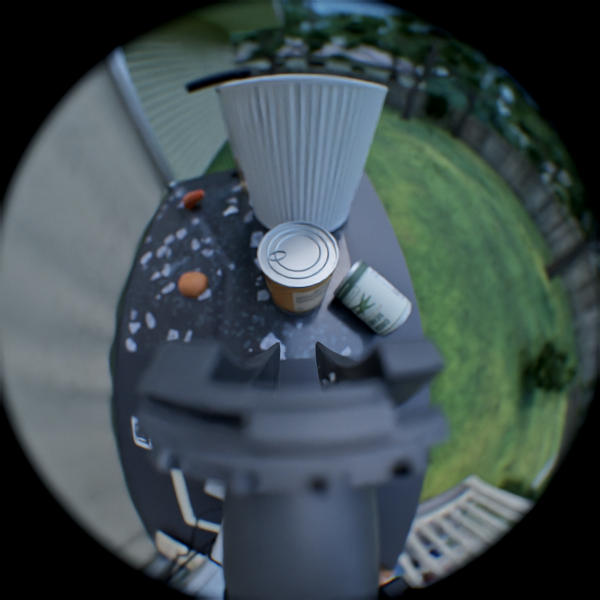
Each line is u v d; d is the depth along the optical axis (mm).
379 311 244
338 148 181
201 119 1359
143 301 327
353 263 349
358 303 257
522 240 1555
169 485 186
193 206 408
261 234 376
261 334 302
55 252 125
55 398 92
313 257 217
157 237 392
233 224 390
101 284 269
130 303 326
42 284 101
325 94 105
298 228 233
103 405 216
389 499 181
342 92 102
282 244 225
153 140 289
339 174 228
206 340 299
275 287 223
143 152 307
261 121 143
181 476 200
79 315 197
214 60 836
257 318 312
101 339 258
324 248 222
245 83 93
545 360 551
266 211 321
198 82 162
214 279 340
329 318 311
